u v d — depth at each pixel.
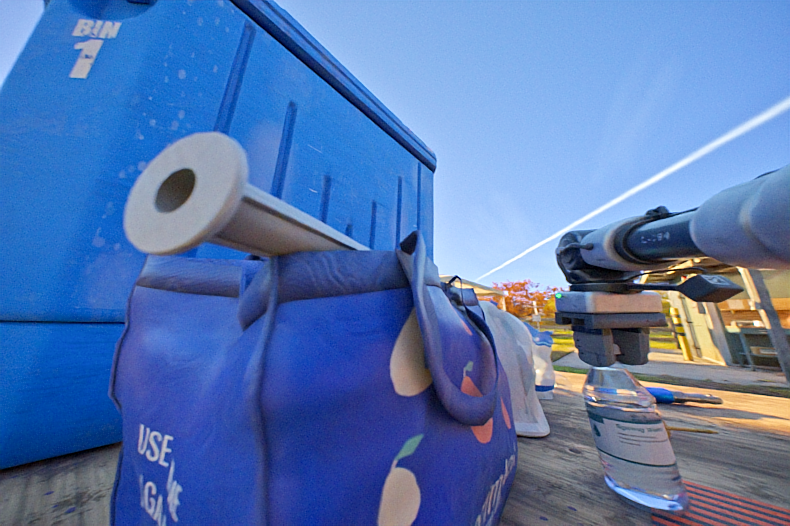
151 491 0.130
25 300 0.316
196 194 0.080
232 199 0.074
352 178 0.756
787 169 0.119
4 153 0.367
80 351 0.332
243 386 0.093
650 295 0.296
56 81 0.406
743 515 0.250
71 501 0.250
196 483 0.105
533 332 0.670
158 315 0.183
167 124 0.433
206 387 0.140
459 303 0.332
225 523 0.095
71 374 0.324
